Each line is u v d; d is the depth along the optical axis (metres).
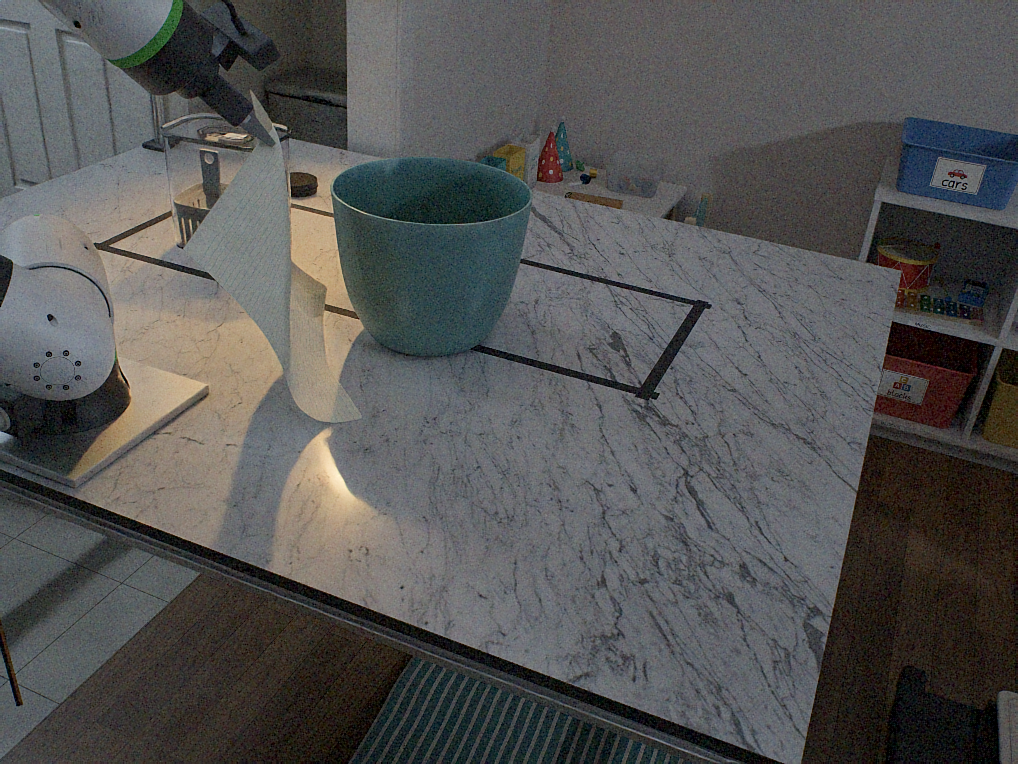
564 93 3.106
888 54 2.685
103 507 1.160
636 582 1.116
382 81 2.251
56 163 3.215
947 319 2.621
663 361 1.562
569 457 1.318
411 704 1.866
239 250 1.171
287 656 1.966
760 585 1.126
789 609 1.096
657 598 1.096
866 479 2.640
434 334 1.460
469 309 1.445
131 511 1.158
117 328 1.528
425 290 1.404
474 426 1.365
